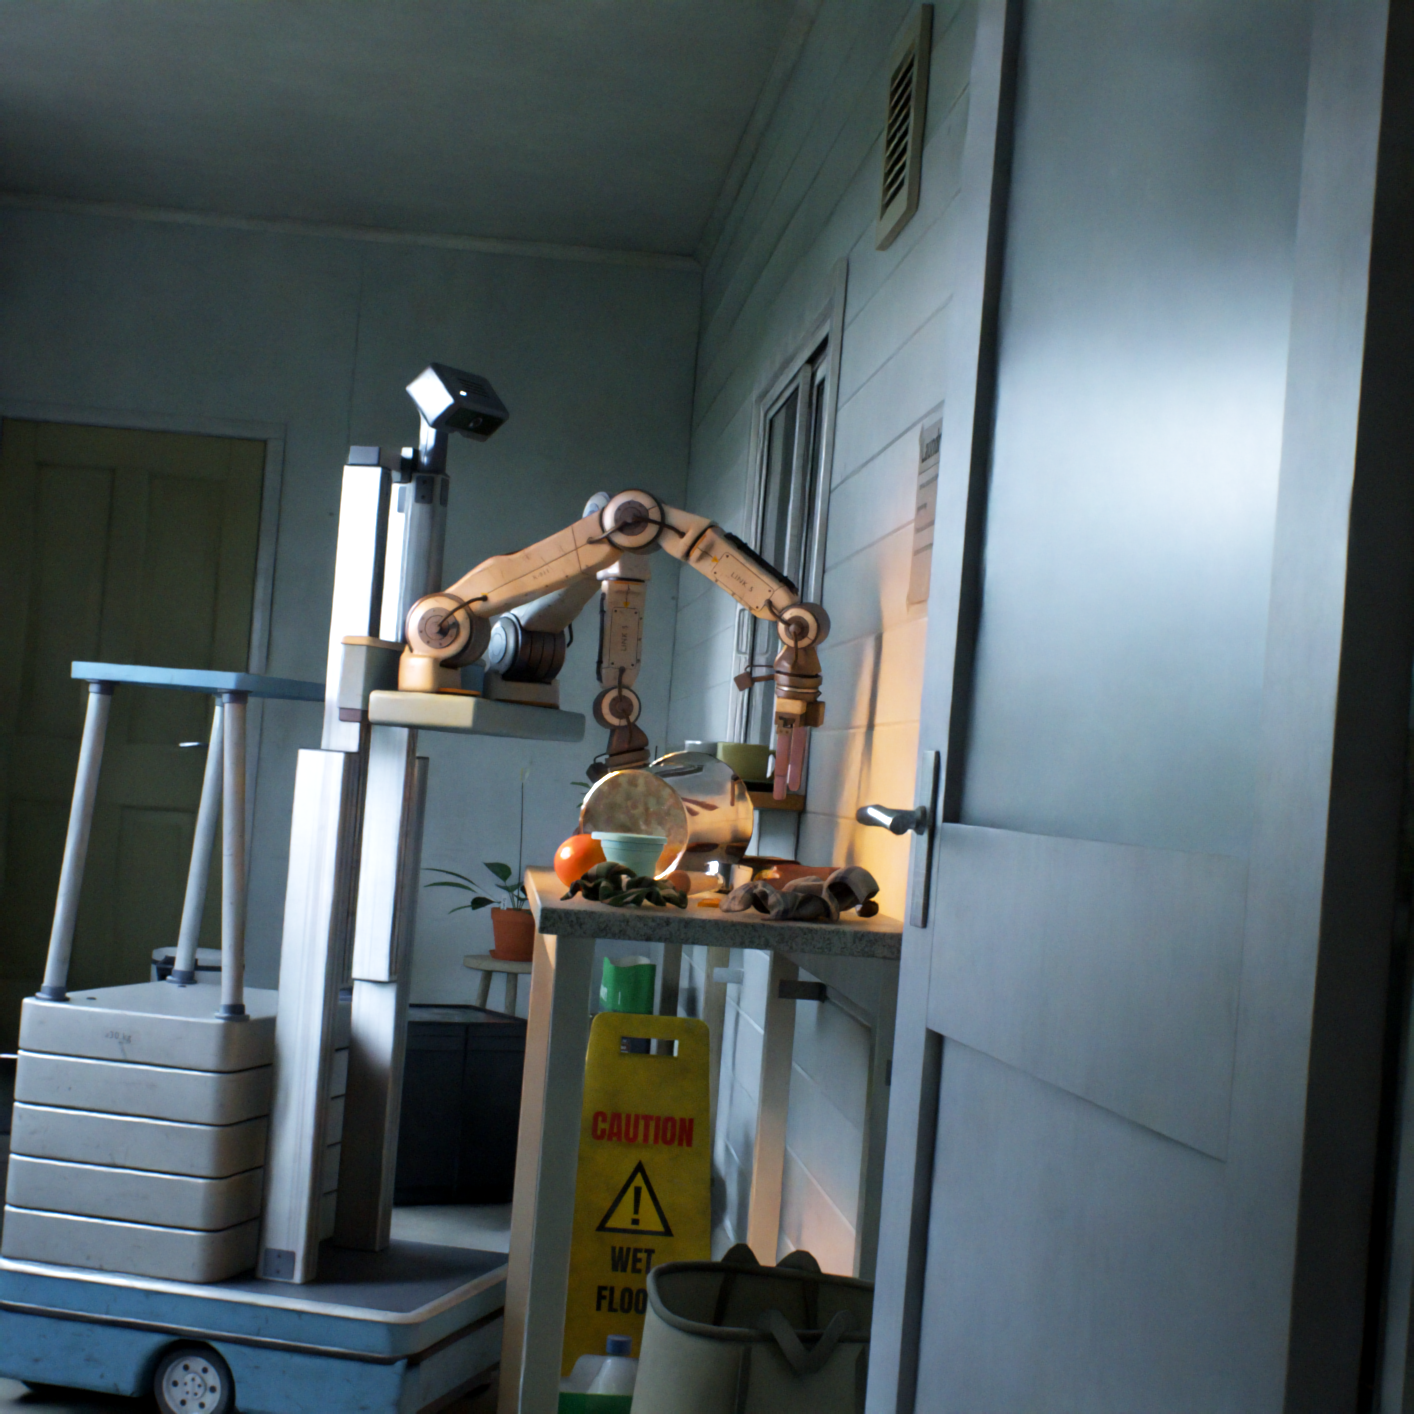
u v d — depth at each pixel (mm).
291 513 7899
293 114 6568
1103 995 1618
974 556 2070
